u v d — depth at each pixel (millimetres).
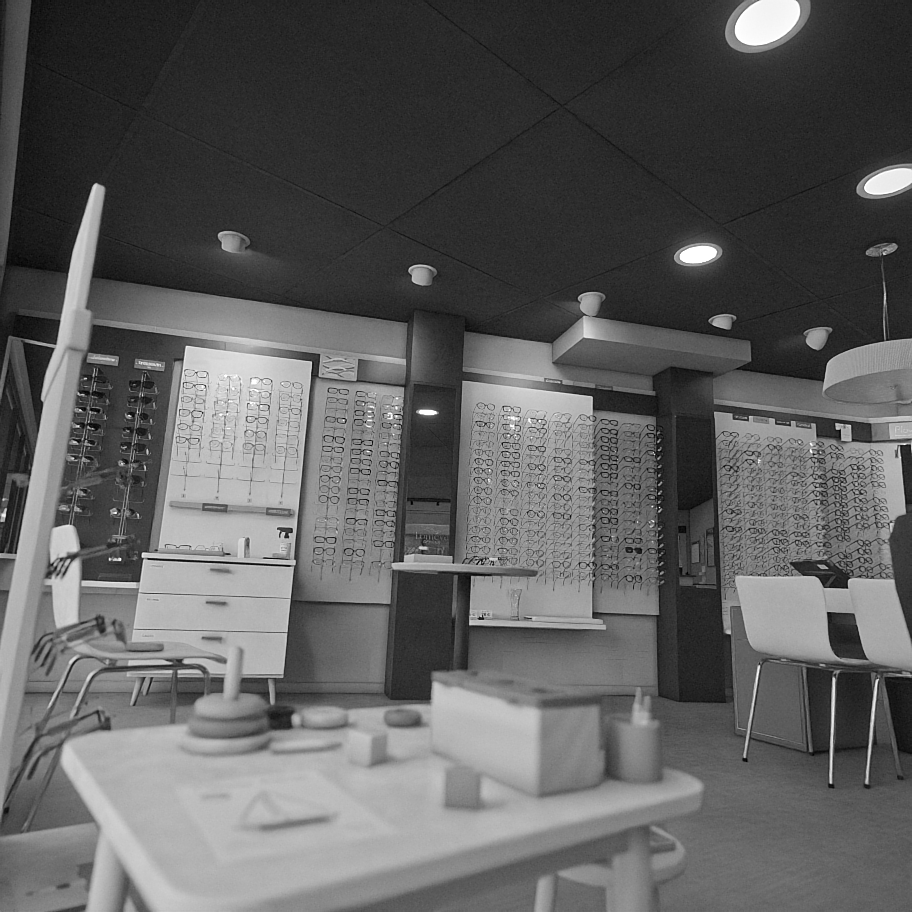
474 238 3524
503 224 3378
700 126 2625
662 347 4537
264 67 2429
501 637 4438
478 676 847
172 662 1949
